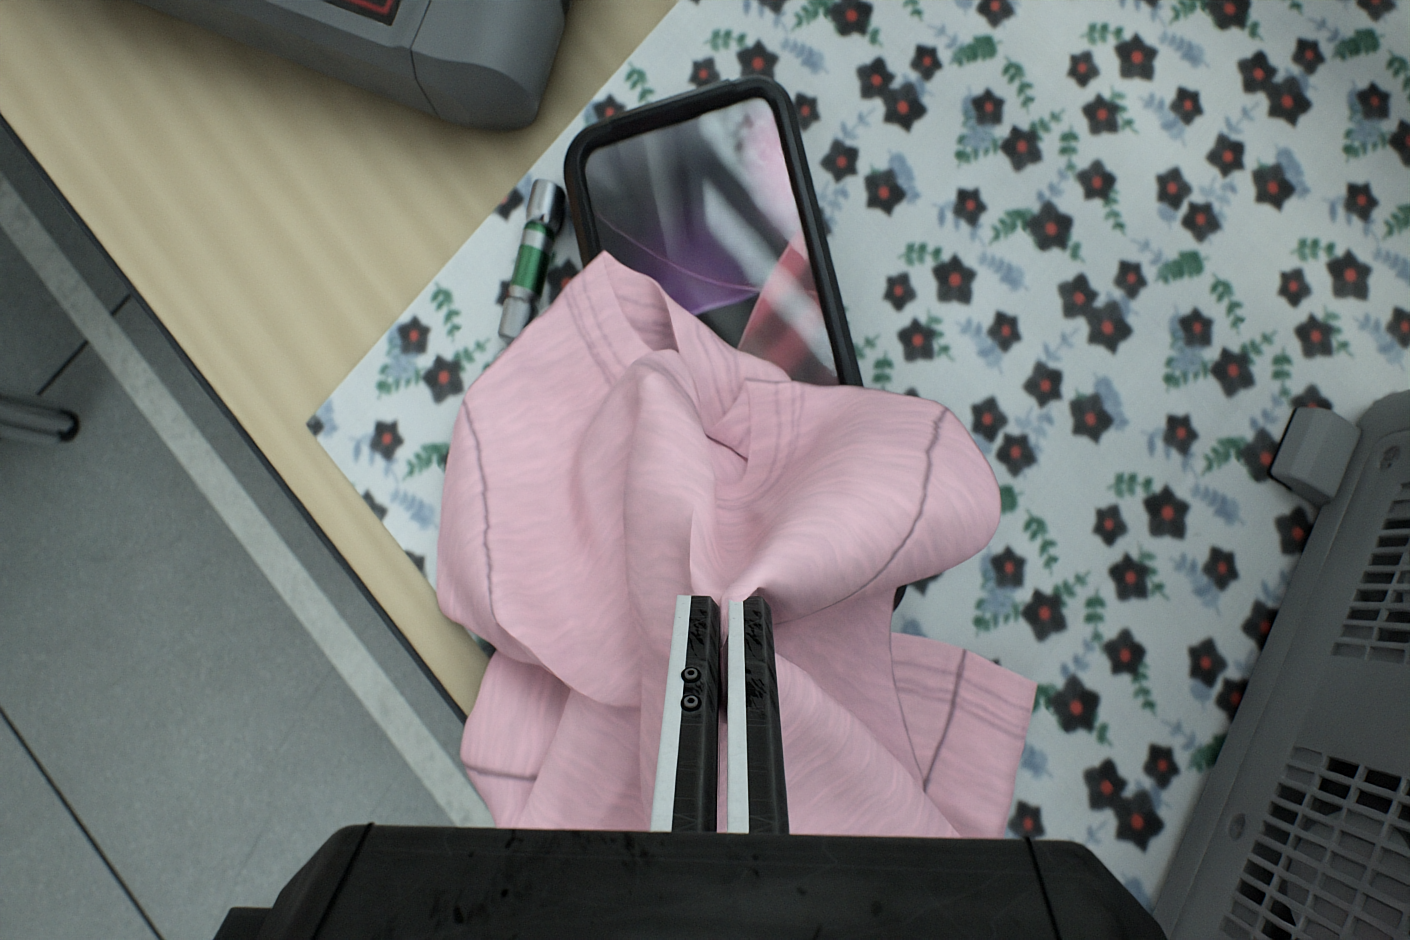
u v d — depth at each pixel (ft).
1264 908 0.661
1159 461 0.854
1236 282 0.874
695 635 0.434
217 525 3.729
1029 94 0.903
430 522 0.862
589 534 0.748
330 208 0.909
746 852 0.265
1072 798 0.817
